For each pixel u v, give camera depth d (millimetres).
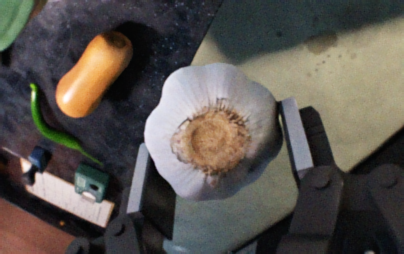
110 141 521
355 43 1250
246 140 111
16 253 726
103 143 530
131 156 539
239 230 2654
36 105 467
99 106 464
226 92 111
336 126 1609
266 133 115
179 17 333
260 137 113
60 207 797
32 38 392
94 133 516
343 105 1502
